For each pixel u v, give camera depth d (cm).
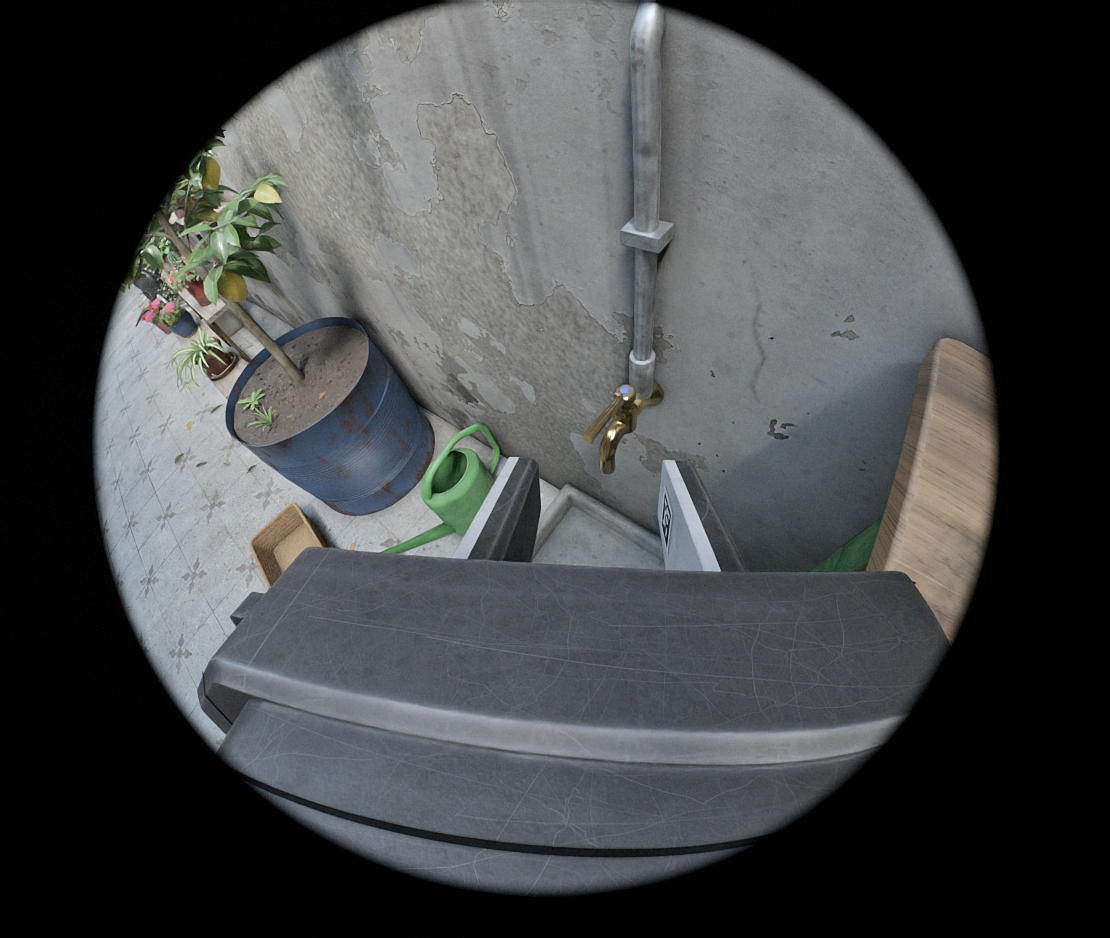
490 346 75.1
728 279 35.1
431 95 37.8
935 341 26.5
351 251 80.6
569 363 62.6
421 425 127.9
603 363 57.1
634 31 21.7
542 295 53.8
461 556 7.4
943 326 25.2
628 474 80.5
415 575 5.4
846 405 36.7
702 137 27.0
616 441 51.7
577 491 105.7
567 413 76.5
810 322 33.0
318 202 72.3
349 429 98.3
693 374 47.5
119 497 155.0
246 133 66.6
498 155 39.7
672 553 9.6
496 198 44.9
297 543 124.0
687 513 8.5
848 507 47.0
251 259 72.0
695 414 53.0
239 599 116.8
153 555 132.6
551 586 5.1
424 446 128.7
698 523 8.1
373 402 102.7
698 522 8.1
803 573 5.0
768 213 28.4
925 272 23.6
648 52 22.3
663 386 52.7
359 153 52.8
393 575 5.4
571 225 41.5
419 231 59.8
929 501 19.0
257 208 61.5
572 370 63.7
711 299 38.0
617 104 28.7
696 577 5.1
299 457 95.9
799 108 21.3
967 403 21.4
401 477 121.7
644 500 85.5
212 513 138.3
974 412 21.0
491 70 32.0
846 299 29.3
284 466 99.1
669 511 10.0
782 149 24.2
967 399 21.6
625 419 51.1
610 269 43.0
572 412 74.9
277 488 139.0
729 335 39.9
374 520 124.5
